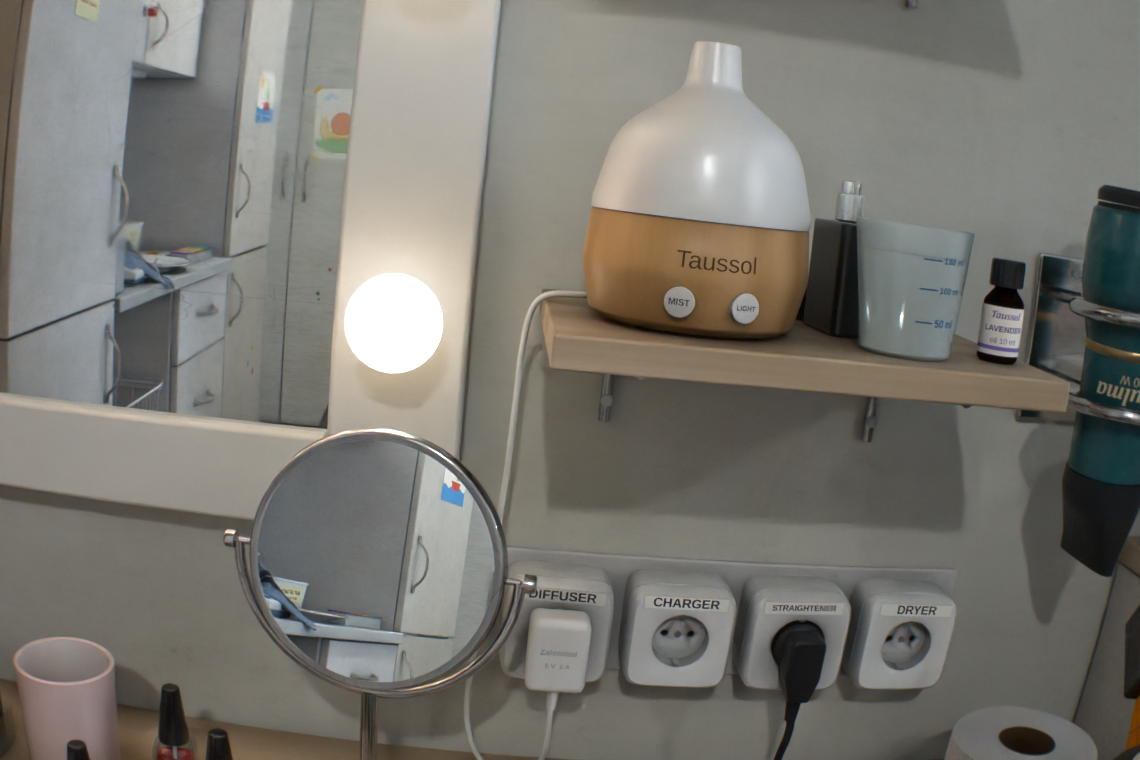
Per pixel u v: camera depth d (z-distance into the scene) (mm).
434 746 800
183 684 786
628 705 799
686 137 560
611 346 546
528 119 724
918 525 783
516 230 736
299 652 608
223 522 764
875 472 774
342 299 704
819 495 776
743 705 803
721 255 555
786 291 575
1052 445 777
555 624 700
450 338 710
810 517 778
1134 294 613
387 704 793
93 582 769
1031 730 669
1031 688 814
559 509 770
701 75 589
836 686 804
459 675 616
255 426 724
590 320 604
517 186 731
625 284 575
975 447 774
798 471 772
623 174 578
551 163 729
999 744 648
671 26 716
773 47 720
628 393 758
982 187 741
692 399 760
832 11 717
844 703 807
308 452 613
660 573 765
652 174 564
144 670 783
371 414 717
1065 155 739
